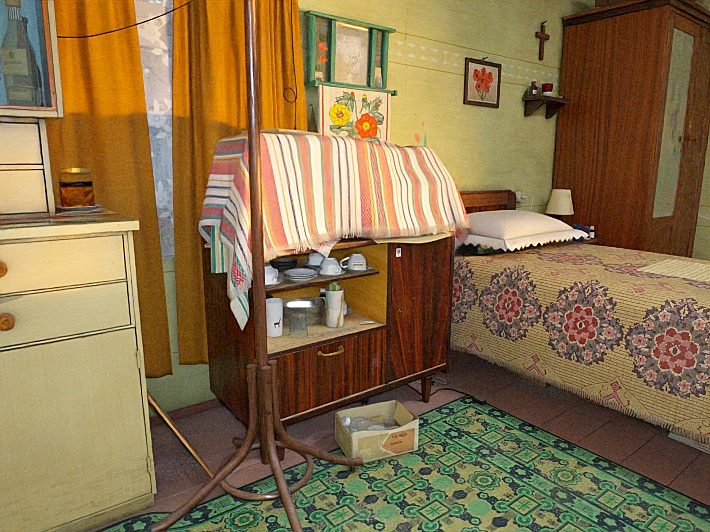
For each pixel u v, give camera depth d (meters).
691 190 3.183
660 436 1.801
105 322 1.240
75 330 1.200
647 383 1.535
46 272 1.142
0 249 1.080
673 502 1.434
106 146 1.568
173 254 1.806
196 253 1.843
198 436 1.797
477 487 1.511
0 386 1.121
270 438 1.354
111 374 1.269
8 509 1.170
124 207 1.632
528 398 2.105
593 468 1.603
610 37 2.836
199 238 1.821
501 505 1.429
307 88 2.046
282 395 1.569
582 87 3.007
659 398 1.512
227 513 1.391
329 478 1.553
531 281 1.889
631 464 1.631
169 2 1.657
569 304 1.755
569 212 3.026
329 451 1.702
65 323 1.184
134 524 1.341
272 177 1.464
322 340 1.633
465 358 2.544
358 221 1.672
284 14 1.861
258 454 1.689
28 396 1.160
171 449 1.712
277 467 1.329
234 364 1.652
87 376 1.234
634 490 1.490
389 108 2.226
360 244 1.661
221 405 2.024
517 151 2.980
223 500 1.445
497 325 1.989
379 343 1.792
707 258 3.347
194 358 1.897
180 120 1.732
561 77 3.108
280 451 1.641
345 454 1.675
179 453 1.689
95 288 1.213
